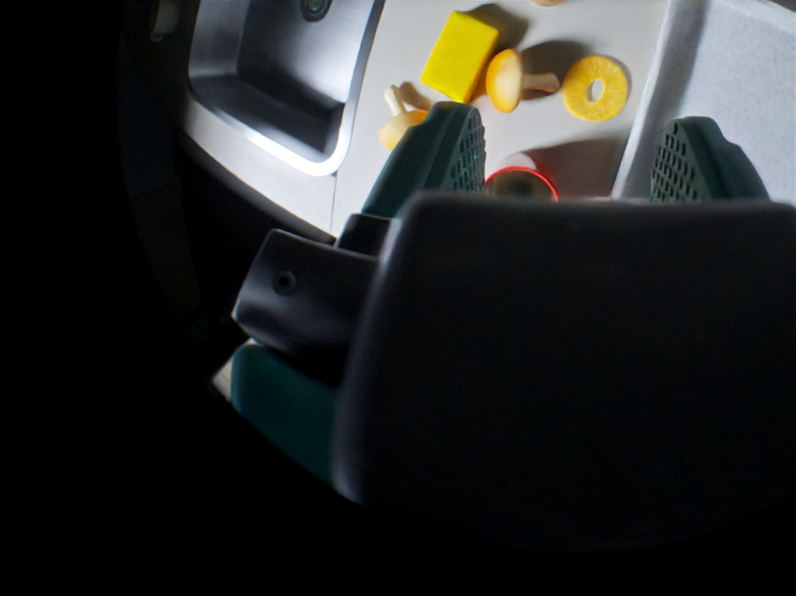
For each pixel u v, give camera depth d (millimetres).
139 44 394
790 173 483
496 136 463
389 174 67
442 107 89
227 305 1304
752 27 472
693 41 468
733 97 473
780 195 483
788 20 443
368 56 449
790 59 477
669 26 424
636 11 466
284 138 473
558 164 468
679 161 89
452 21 421
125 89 573
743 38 471
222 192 1295
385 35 450
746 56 472
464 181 82
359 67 448
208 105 430
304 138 510
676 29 466
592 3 463
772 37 474
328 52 603
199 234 1282
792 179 484
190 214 1273
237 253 1309
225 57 545
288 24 595
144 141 835
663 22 460
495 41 435
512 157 426
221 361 979
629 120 471
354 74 448
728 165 76
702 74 470
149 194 828
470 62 424
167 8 356
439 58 422
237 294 1311
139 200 662
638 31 467
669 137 100
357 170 454
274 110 554
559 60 464
